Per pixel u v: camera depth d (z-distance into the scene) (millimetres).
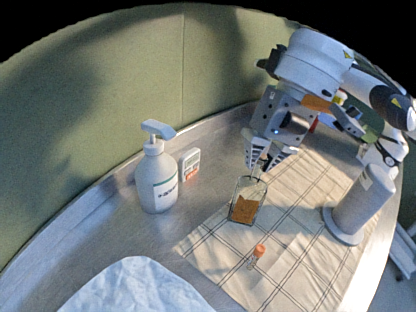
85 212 466
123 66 229
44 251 443
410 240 1252
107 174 439
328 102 152
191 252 459
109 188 468
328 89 148
